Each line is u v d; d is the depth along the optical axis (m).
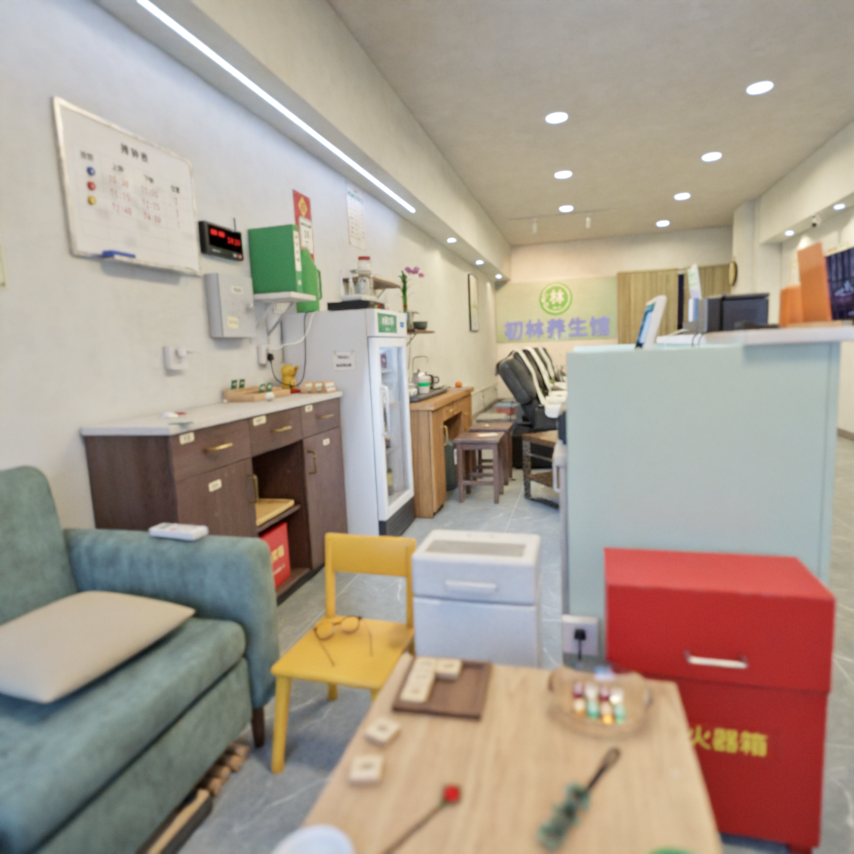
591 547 1.396
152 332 2.012
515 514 3.433
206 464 1.800
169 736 1.125
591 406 1.348
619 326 9.479
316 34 2.640
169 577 1.425
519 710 0.906
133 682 1.102
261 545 1.428
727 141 5.006
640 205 7.256
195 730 1.199
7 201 1.507
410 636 1.489
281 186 2.886
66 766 0.893
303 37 2.516
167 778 1.118
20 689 0.998
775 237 6.688
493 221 7.812
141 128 1.969
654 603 1.105
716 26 3.138
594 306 9.572
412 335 5.094
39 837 0.838
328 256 3.416
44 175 1.611
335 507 2.734
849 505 3.321
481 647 1.327
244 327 2.442
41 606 1.406
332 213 3.475
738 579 1.113
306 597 2.392
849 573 2.393
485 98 3.921
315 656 1.408
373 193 4.069
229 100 2.464
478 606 1.315
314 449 2.525
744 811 1.121
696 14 3.012
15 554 1.369
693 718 1.121
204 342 2.288
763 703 1.082
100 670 1.071
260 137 2.700
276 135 2.842
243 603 1.383
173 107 2.124
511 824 0.691
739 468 1.282
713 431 1.285
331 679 1.320
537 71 3.565
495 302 9.999
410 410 3.356
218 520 1.857
